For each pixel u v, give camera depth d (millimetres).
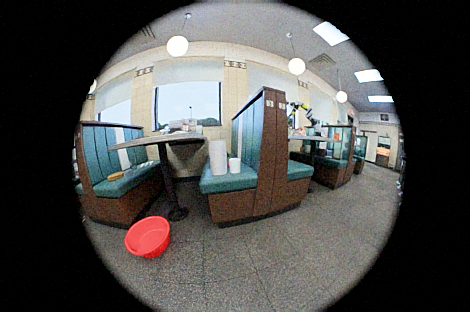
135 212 597
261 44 1166
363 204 674
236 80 1418
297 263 398
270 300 226
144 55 767
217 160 645
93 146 344
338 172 1042
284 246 538
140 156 1119
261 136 599
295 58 926
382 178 1084
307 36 700
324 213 763
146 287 180
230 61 1283
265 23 658
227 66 1303
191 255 478
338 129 1195
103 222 396
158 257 399
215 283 326
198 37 905
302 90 1774
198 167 1645
